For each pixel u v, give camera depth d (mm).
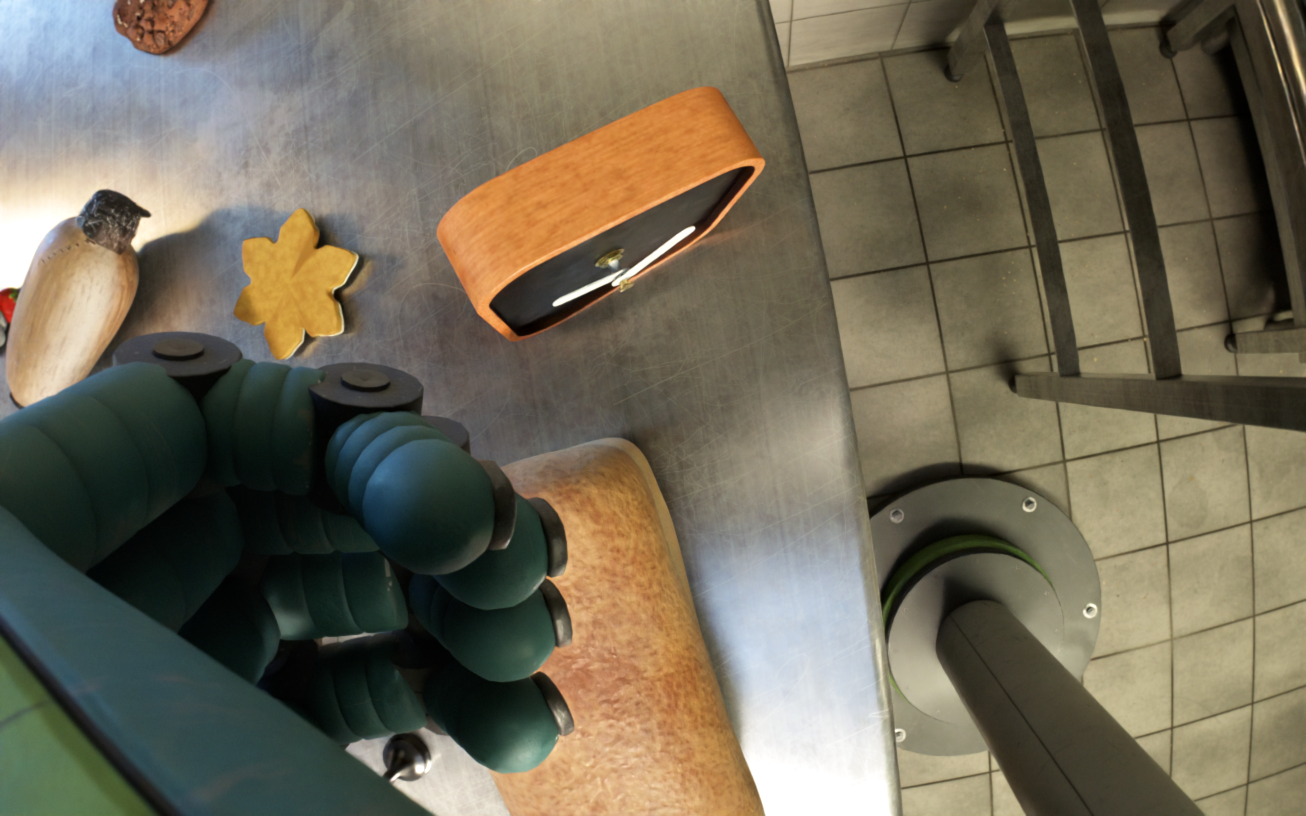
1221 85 1219
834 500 392
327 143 427
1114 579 1286
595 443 341
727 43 392
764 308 394
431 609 92
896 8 1135
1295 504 1223
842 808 396
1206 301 1243
